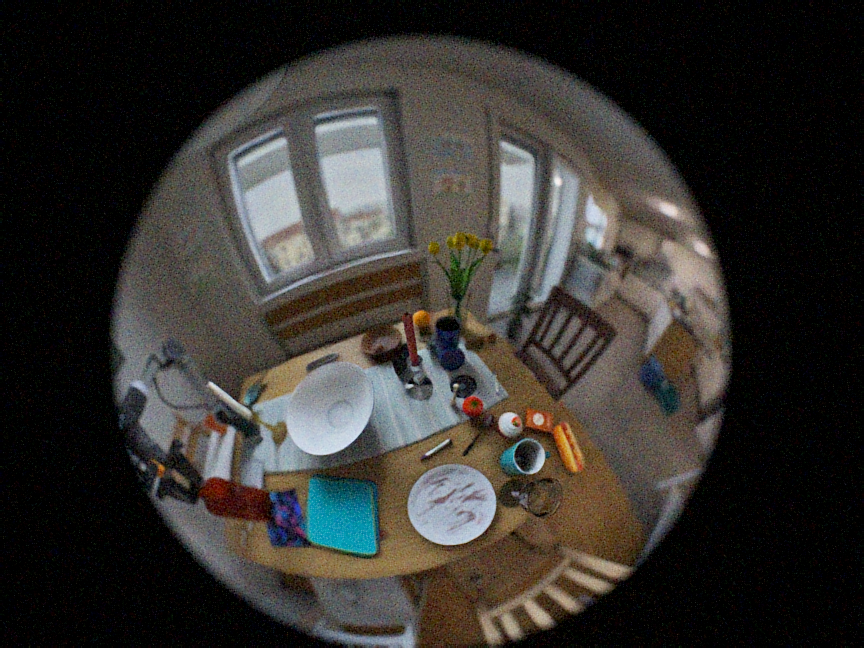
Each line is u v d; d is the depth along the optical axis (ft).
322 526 0.640
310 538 0.526
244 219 1.431
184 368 0.488
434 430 1.302
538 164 2.317
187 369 0.517
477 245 1.488
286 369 1.957
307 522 0.638
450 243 1.511
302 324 3.180
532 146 1.848
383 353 1.872
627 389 2.849
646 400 2.174
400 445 1.224
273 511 0.617
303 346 3.625
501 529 0.618
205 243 0.994
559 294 2.011
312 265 2.773
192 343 1.394
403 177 2.264
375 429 1.340
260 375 1.893
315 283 2.839
